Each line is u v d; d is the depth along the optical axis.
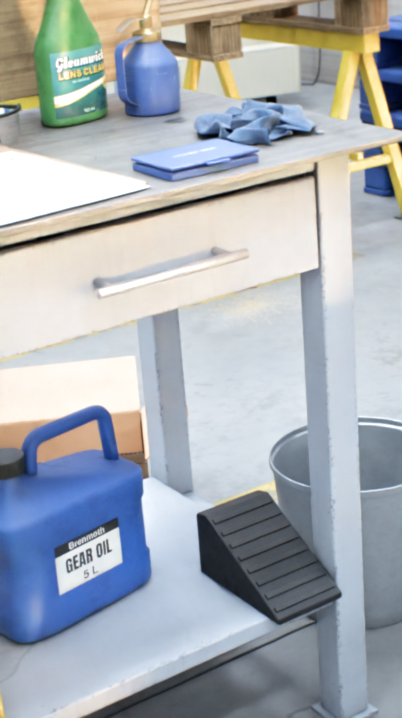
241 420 2.977
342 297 1.733
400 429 2.284
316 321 1.742
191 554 1.989
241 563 1.843
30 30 1.932
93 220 1.502
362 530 2.092
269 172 1.540
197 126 1.702
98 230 1.504
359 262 3.970
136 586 1.891
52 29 1.792
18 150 1.703
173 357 2.146
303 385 3.136
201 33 3.691
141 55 1.835
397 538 2.111
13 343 1.480
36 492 1.760
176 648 1.763
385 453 2.313
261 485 2.678
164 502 2.150
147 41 1.836
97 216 1.504
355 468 1.827
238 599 1.864
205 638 1.780
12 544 1.729
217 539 1.873
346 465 1.816
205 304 3.721
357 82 6.493
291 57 5.985
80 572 1.811
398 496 2.077
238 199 1.600
